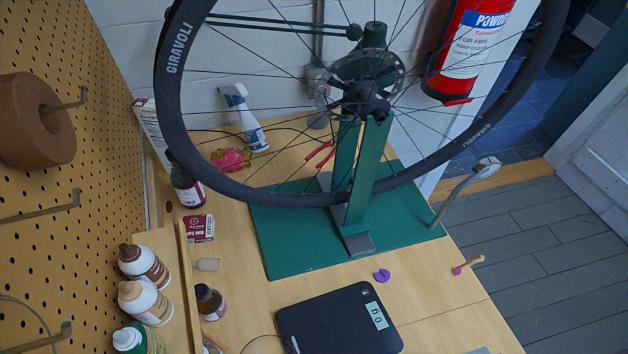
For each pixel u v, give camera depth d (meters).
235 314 0.770
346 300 0.777
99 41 0.743
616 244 1.930
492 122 0.735
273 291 0.803
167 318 0.520
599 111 1.897
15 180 0.334
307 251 0.851
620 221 1.924
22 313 0.295
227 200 0.953
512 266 1.834
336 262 0.837
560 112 2.310
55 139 0.340
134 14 0.792
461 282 0.828
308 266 0.828
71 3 0.629
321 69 1.009
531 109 2.610
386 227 0.898
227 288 0.805
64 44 0.545
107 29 0.802
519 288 1.762
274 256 0.841
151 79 0.933
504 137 2.421
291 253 0.847
